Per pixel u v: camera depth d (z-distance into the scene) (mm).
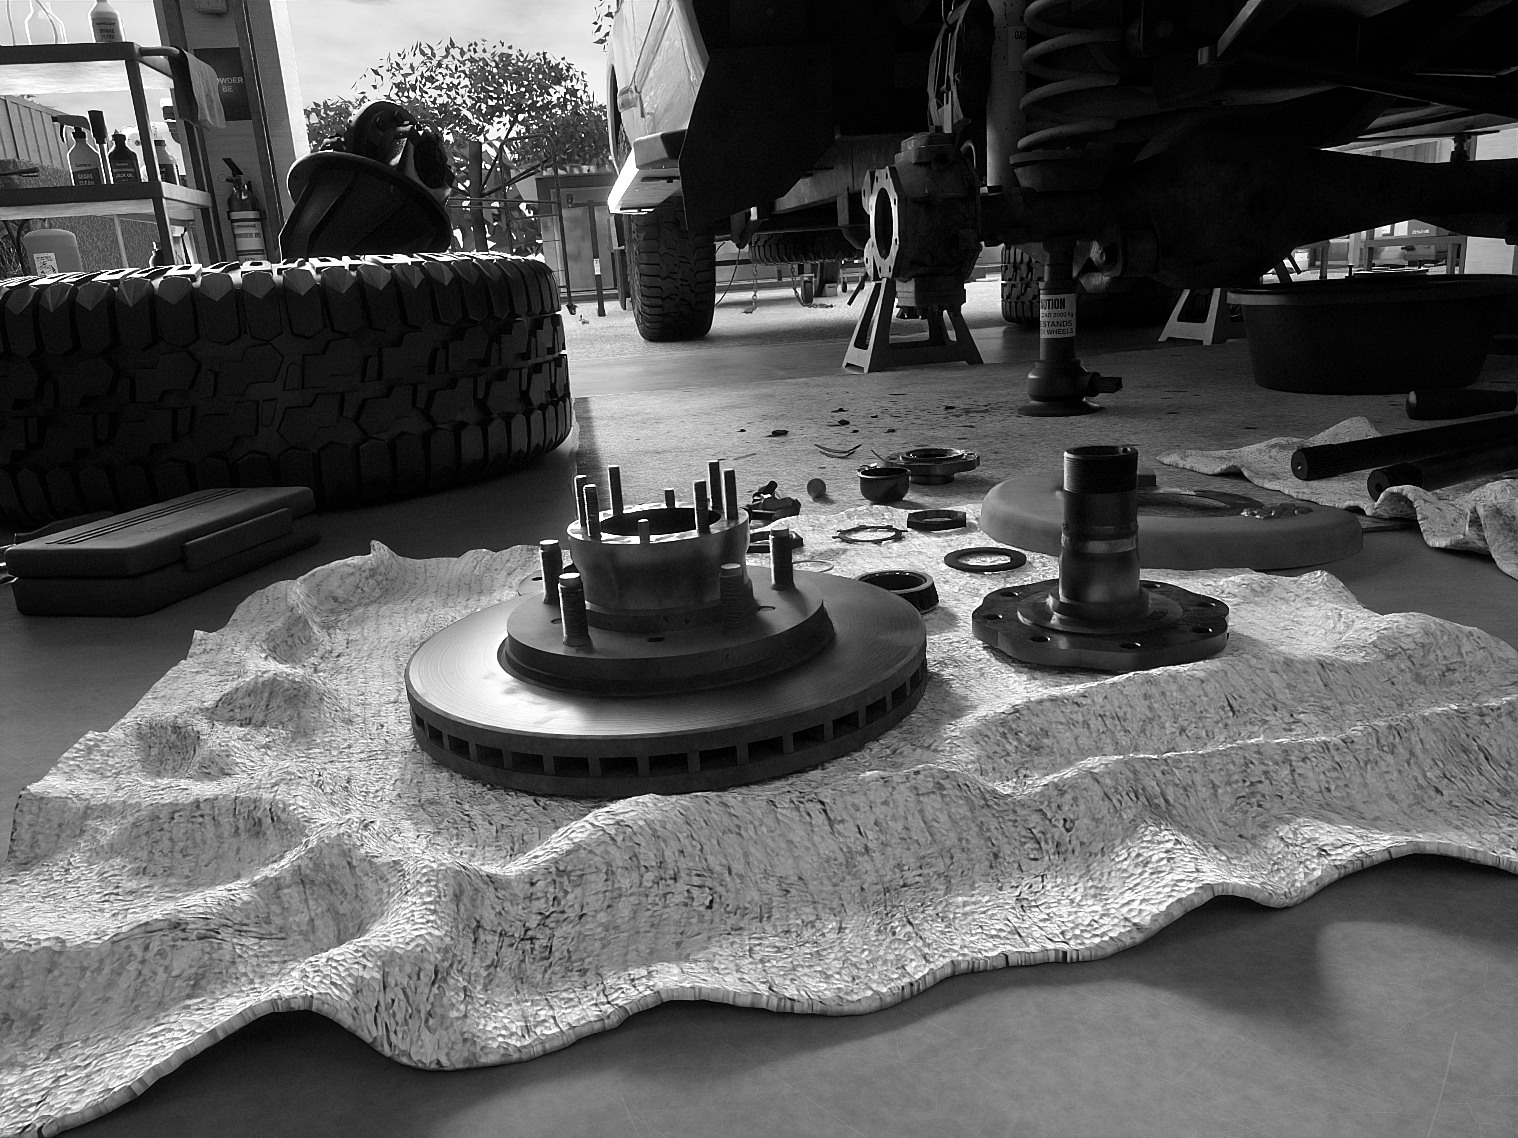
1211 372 2121
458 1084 367
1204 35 1521
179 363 1216
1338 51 1854
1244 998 383
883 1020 384
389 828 505
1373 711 579
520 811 547
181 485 1249
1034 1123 335
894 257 1598
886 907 441
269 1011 361
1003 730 566
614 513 695
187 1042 383
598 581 637
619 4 3796
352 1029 363
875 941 419
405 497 1418
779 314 6016
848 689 576
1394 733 506
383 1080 372
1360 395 1706
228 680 758
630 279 4552
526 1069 372
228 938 434
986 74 1621
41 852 528
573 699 587
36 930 431
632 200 3128
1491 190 1736
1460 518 925
